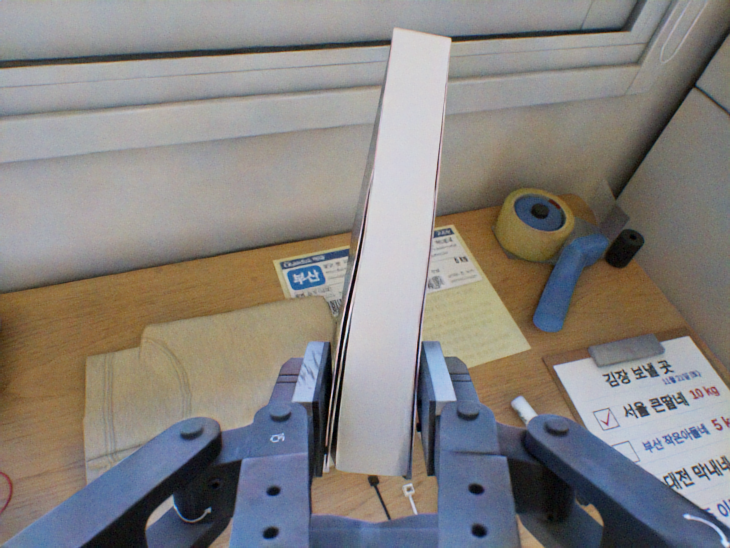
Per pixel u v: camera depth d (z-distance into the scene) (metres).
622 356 0.624
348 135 0.605
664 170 0.779
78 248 0.595
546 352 0.628
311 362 0.141
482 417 0.114
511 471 0.109
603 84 0.675
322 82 0.538
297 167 0.616
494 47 0.580
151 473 0.097
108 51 0.457
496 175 0.763
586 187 0.875
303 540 0.075
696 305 0.773
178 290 0.614
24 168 0.496
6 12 0.408
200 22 0.465
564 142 0.758
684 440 0.573
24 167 0.496
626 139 0.807
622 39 0.639
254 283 0.635
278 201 0.648
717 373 0.638
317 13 0.496
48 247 0.579
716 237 0.722
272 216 0.665
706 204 0.726
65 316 0.573
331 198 0.678
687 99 0.722
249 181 0.607
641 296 0.707
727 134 0.679
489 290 0.677
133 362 0.538
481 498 0.083
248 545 0.074
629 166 0.871
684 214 0.762
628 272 0.733
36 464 0.474
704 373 0.635
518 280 0.696
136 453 0.102
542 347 0.631
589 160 0.816
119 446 0.480
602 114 0.739
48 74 0.439
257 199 0.633
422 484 0.508
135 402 0.509
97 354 0.550
